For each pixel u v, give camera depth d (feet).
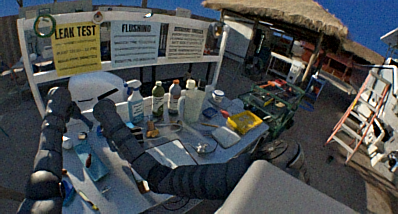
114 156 2.042
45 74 1.573
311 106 12.428
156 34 2.662
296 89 6.581
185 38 3.148
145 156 1.432
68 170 1.532
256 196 0.379
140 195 1.628
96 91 5.192
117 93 5.951
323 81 12.937
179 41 3.091
